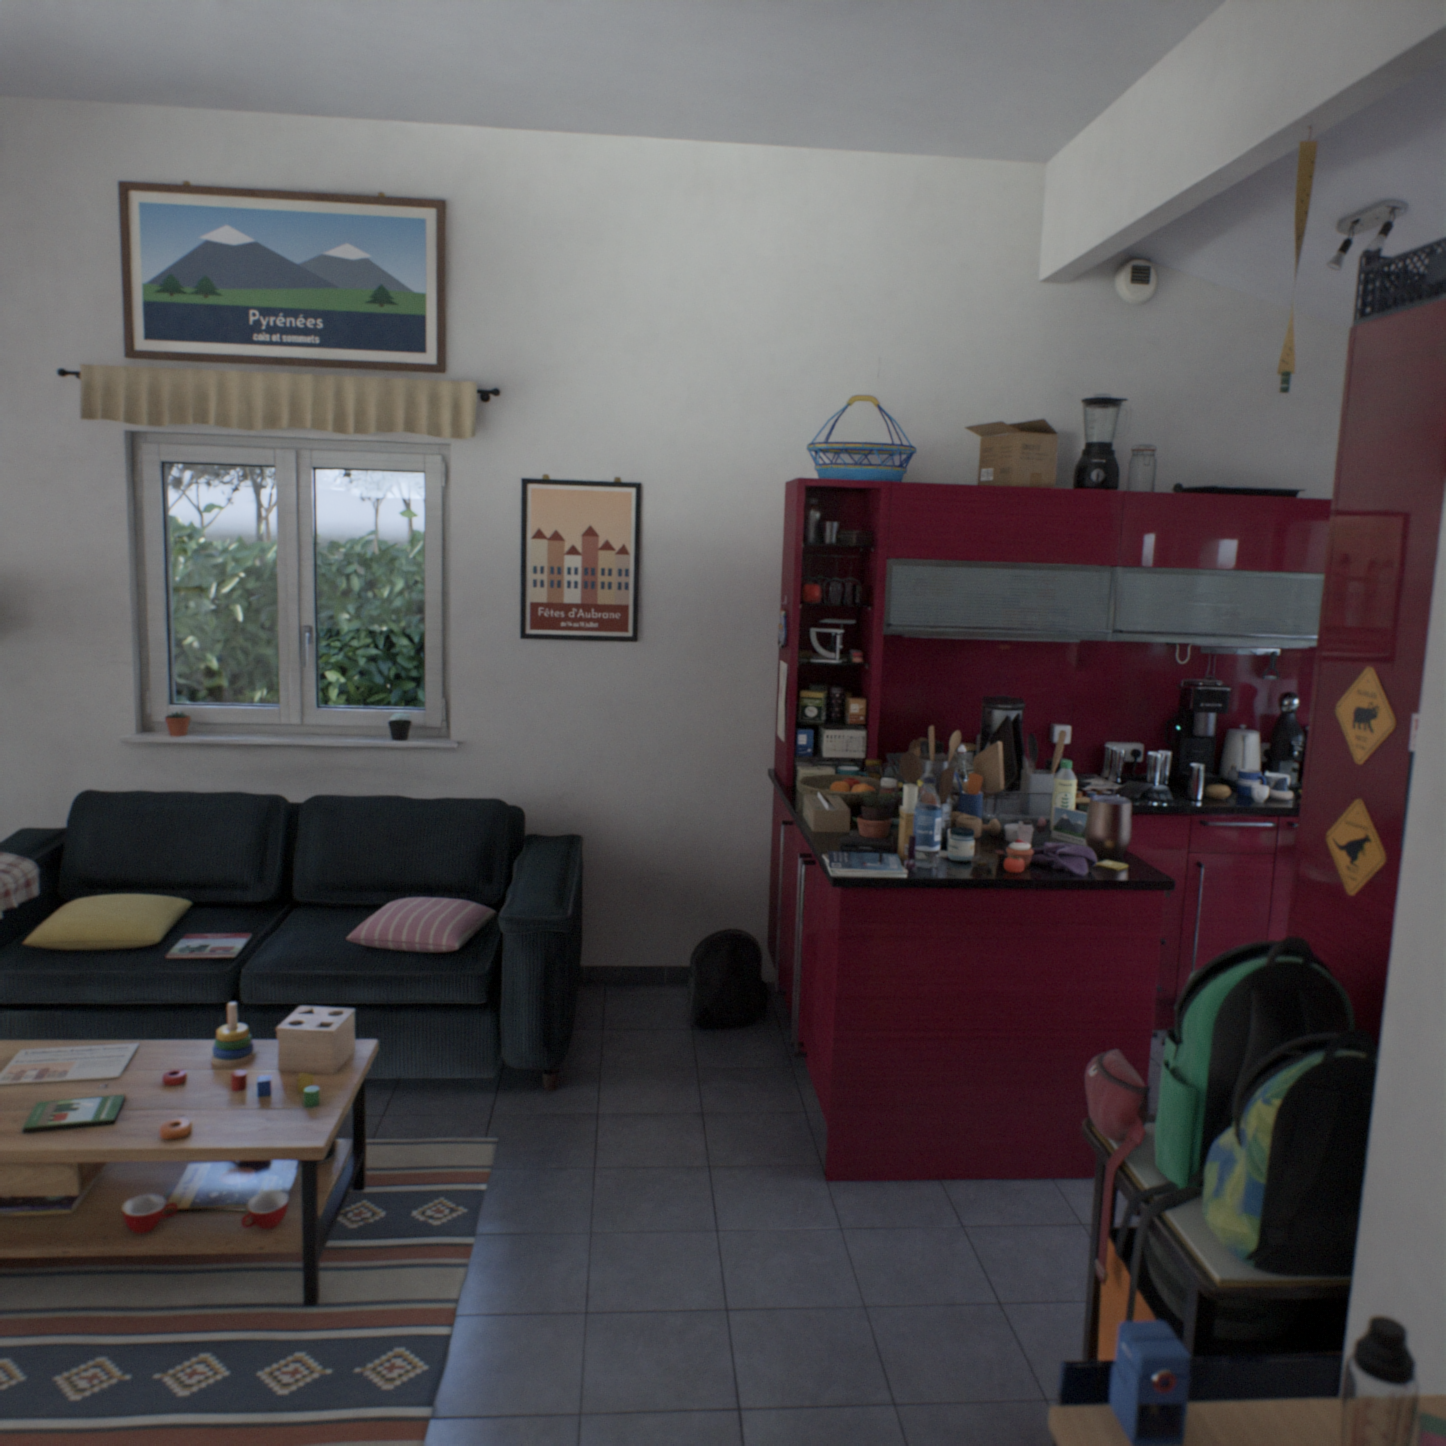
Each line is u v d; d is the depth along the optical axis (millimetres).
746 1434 2475
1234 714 5030
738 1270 3032
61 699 4622
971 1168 3498
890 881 3333
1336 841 2344
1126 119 3888
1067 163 4416
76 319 4429
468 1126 3719
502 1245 3103
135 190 4363
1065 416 4793
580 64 3830
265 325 4476
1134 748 4972
